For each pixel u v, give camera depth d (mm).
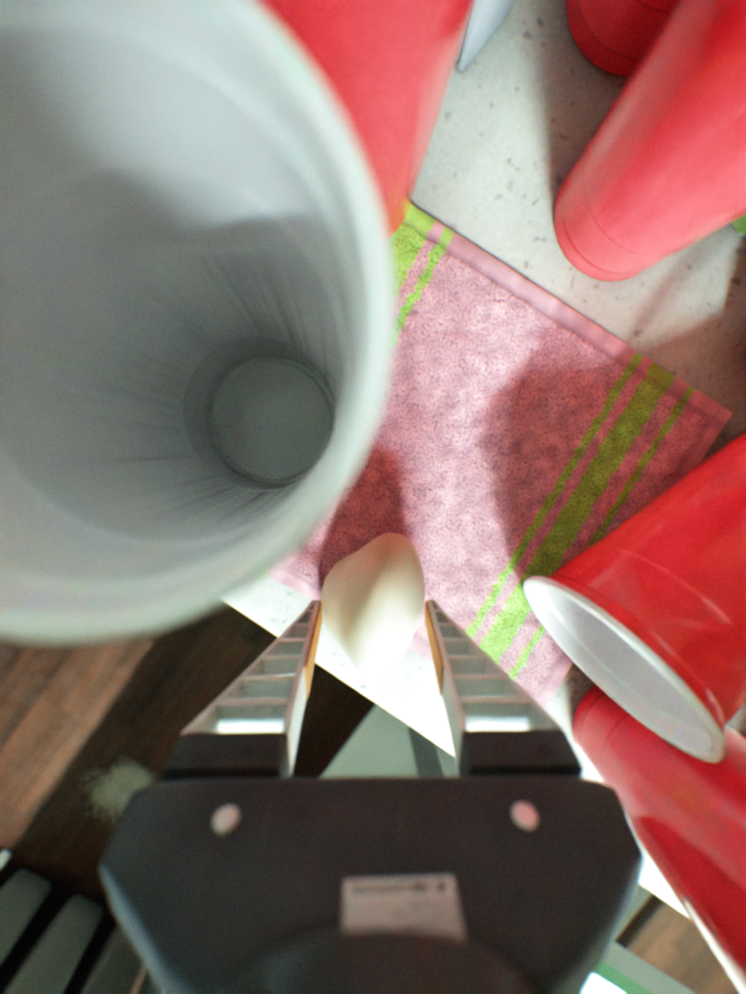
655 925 1295
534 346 218
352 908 81
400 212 189
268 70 55
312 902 83
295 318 145
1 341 94
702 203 150
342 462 59
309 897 83
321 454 214
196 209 98
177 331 152
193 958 75
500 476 225
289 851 91
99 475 114
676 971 1319
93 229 97
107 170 85
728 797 158
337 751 1166
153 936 80
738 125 122
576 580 177
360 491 221
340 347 100
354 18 92
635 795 188
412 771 929
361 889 84
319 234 75
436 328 214
